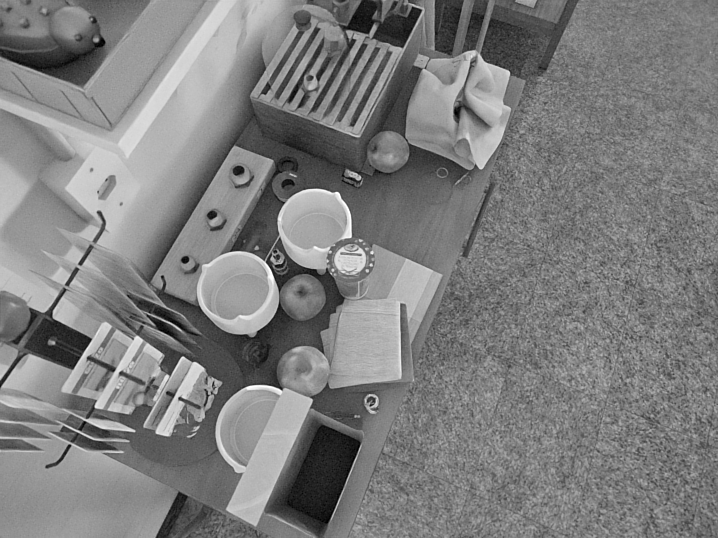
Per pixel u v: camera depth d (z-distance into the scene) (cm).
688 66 218.9
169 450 77.5
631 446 163.8
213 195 90.8
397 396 81.3
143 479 123.5
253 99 88.6
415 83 103.4
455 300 181.2
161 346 83.4
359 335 81.6
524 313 179.5
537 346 175.4
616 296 181.9
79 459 92.4
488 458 162.4
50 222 64.4
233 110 97.3
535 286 183.1
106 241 76.3
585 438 164.6
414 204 93.6
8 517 79.1
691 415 167.3
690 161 202.0
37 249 64.1
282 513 63.4
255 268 82.5
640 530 155.2
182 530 140.8
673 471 161.2
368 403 80.1
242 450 74.2
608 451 163.2
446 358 173.8
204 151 93.0
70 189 60.3
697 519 156.3
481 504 157.7
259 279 83.6
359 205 93.5
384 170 92.5
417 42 100.4
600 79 216.3
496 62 219.5
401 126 99.7
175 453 77.4
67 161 60.8
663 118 209.3
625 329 177.6
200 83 83.8
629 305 180.7
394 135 90.7
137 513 128.1
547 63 214.5
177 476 77.0
